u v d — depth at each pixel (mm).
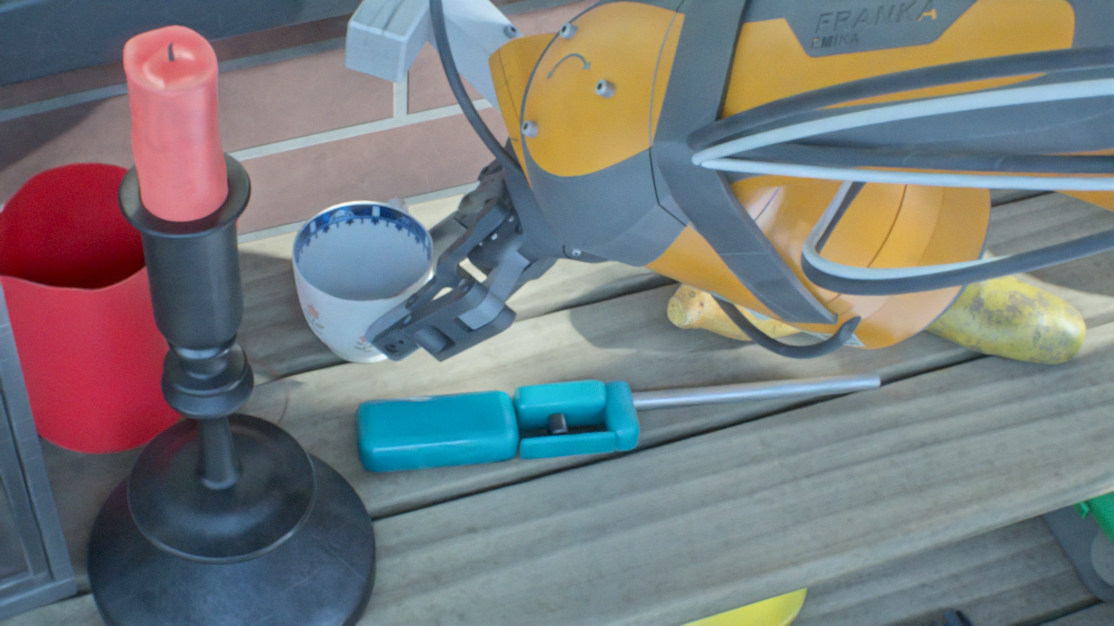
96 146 926
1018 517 916
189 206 658
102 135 922
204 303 694
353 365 939
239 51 915
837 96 459
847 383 931
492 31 792
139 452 895
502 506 887
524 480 911
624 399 909
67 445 881
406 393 929
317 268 941
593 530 881
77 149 923
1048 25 512
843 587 1273
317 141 980
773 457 916
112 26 824
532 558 869
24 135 903
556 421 901
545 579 861
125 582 817
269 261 983
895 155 530
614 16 626
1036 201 1047
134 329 833
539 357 950
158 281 689
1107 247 483
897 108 464
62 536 804
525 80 737
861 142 548
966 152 530
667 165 586
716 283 655
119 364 842
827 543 883
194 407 742
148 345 846
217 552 782
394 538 871
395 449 882
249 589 809
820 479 908
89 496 876
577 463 916
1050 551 1302
